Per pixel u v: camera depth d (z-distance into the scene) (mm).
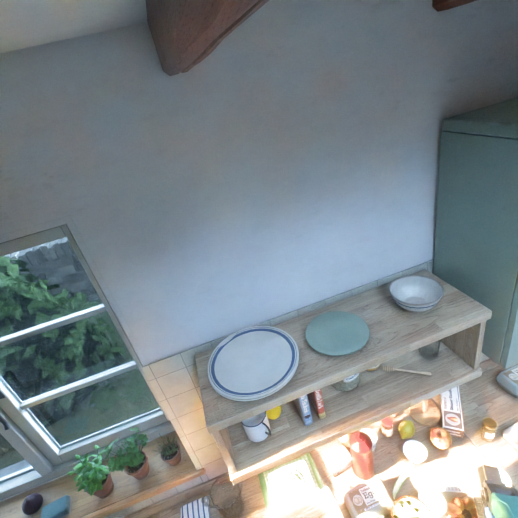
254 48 749
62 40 650
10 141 694
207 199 864
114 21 607
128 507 1262
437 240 1117
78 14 513
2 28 490
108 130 735
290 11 738
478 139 849
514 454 1225
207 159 821
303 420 1018
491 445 1266
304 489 1227
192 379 1087
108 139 743
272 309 1076
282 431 1015
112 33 667
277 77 788
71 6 469
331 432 980
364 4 774
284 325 1070
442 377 1058
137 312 944
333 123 874
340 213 995
